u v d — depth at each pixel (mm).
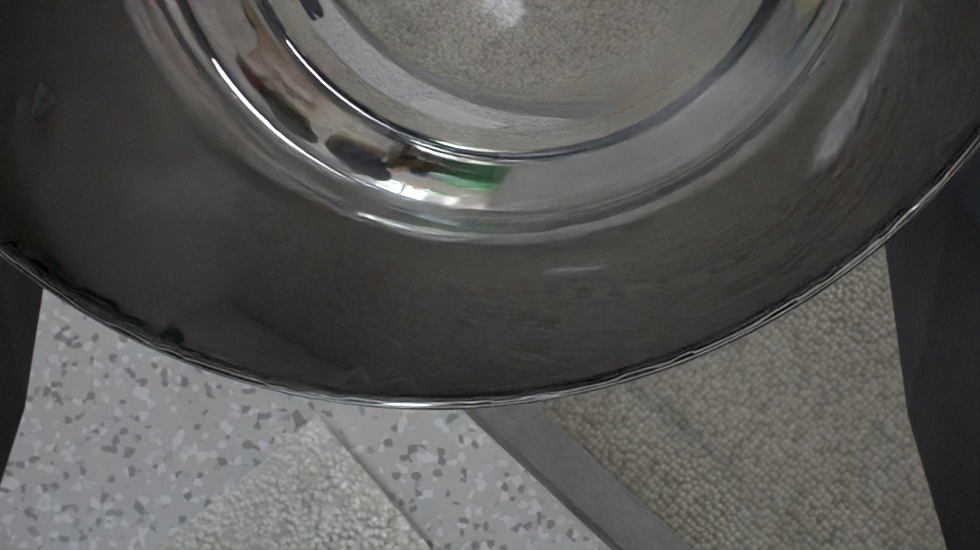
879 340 1421
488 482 480
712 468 1391
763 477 1389
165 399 486
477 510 478
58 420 484
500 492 480
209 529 465
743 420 1402
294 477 469
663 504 1382
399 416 485
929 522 1380
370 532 465
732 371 1413
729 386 1409
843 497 1385
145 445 482
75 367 488
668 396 1407
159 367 488
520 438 1392
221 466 481
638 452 1394
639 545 1369
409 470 481
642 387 1408
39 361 489
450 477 481
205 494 479
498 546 476
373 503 467
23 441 482
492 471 481
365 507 467
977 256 108
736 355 1416
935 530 1378
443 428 484
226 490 479
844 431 1400
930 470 119
